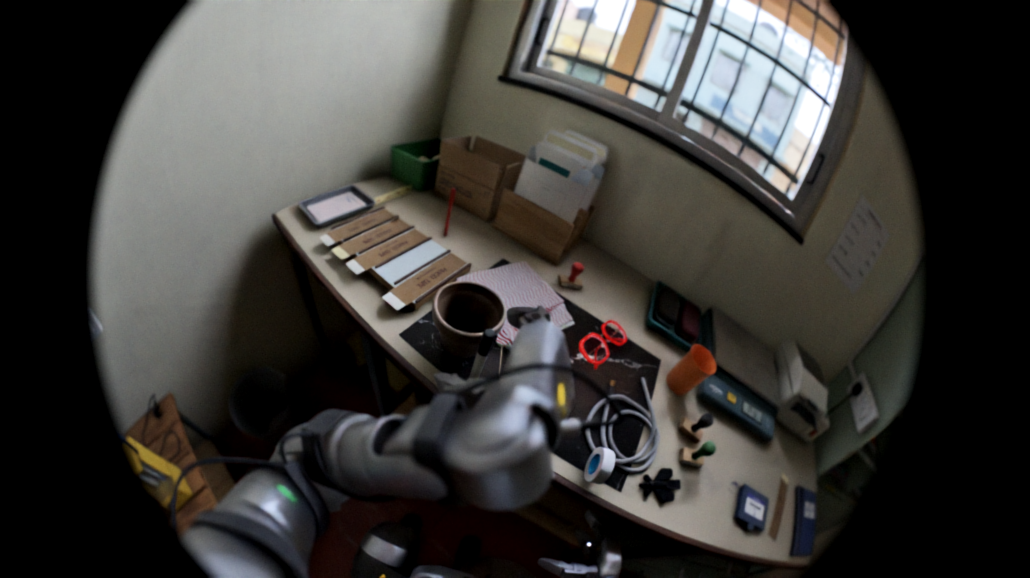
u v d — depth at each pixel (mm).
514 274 652
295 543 77
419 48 712
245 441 702
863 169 288
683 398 514
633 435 427
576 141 650
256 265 648
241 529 51
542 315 265
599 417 444
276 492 100
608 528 352
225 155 410
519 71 810
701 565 346
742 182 601
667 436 435
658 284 797
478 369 415
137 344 269
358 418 185
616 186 806
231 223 513
